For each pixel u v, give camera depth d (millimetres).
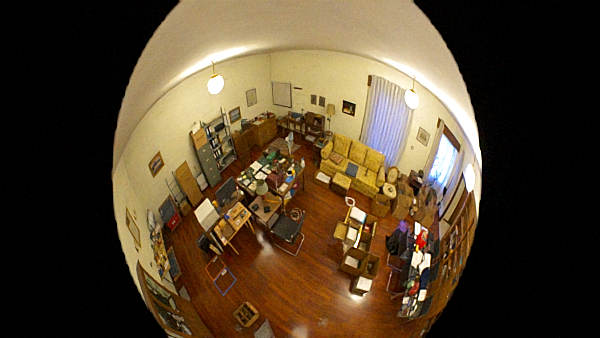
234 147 4686
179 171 2872
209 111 3526
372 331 1238
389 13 142
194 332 568
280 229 2639
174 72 681
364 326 1414
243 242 2866
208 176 3704
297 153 5090
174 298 880
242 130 4774
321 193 3832
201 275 2113
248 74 4256
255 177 3087
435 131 2220
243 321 1597
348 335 1362
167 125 2261
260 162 3543
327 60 3628
